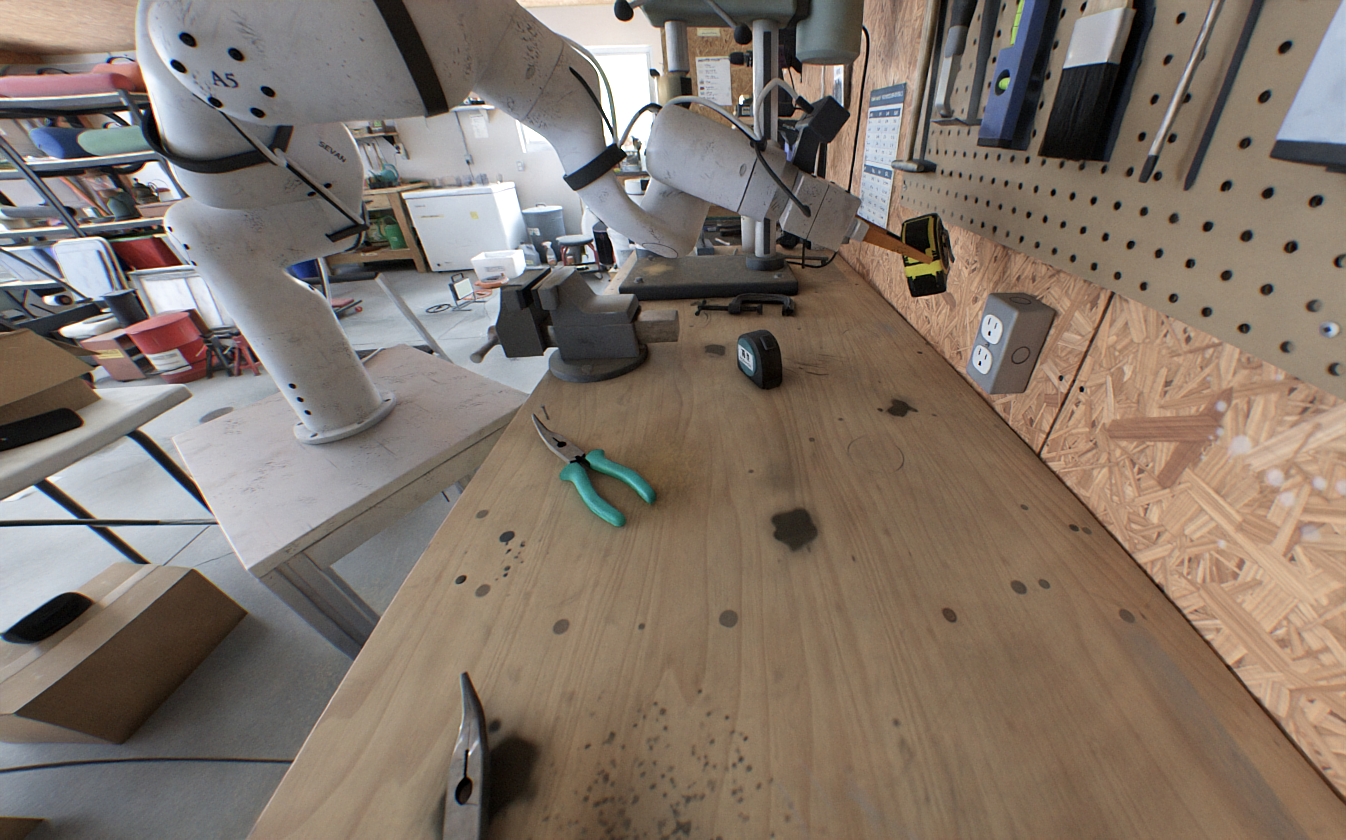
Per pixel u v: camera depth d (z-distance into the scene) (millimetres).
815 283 946
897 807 198
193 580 970
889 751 220
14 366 679
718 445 455
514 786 203
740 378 579
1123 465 335
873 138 859
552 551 336
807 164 402
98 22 2610
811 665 262
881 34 773
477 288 3757
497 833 186
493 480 406
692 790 206
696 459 435
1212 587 260
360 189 437
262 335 426
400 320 3109
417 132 4001
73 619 824
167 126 278
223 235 368
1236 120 212
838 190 372
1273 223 200
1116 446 341
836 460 433
